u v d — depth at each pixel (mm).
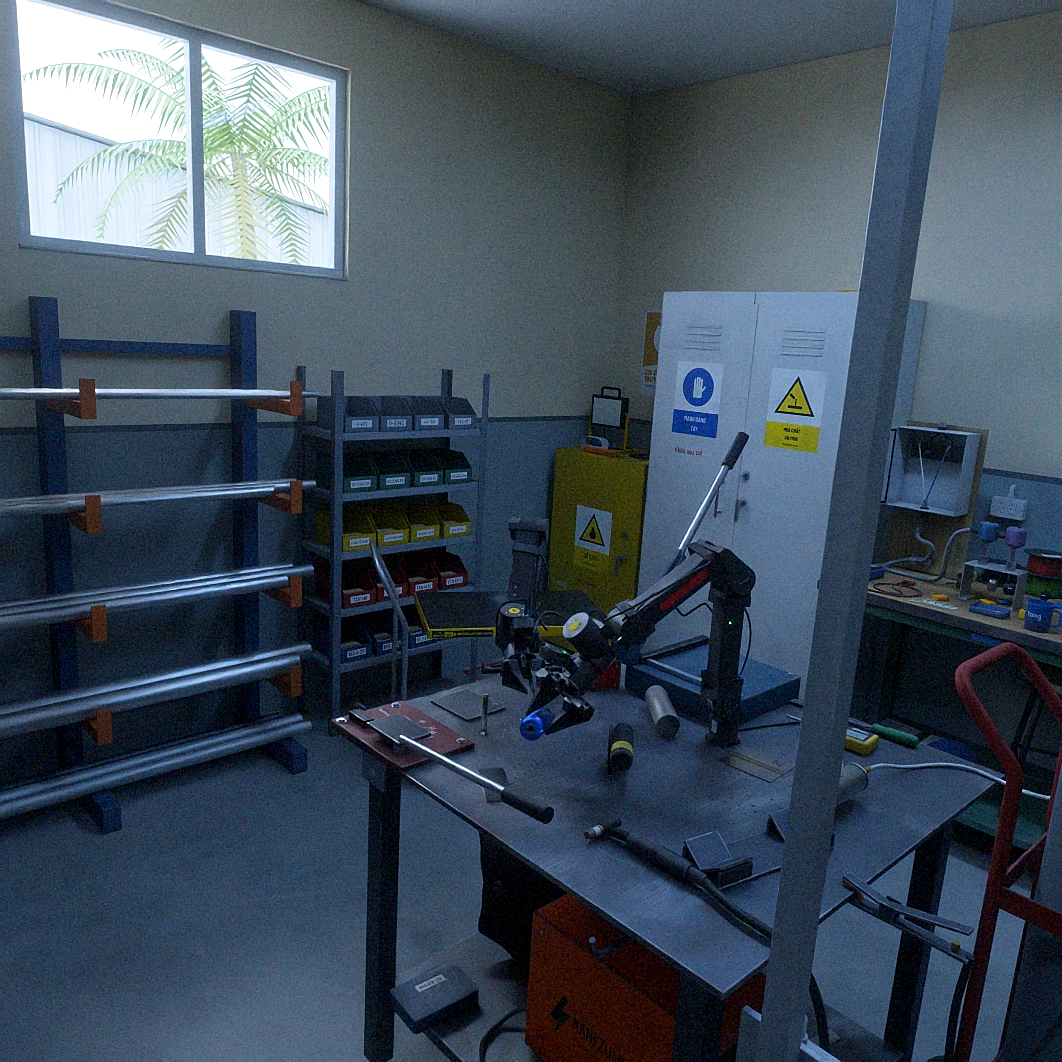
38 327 2802
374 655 3756
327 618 3818
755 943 1239
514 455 4437
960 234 3411
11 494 2936
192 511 3367
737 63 3877
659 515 4009
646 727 1917
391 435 3555
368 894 1926
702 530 3840
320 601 3663
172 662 3432
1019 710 3433
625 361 4721
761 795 1654
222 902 2569
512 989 2021
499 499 4427
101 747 3309
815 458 3408
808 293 3358
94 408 2620
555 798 1598
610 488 4267
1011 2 3051
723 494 3740
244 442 3343
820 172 3803
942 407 3529
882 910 1340
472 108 3862
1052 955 1456
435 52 3684
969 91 3334
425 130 3725
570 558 4522
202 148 3163
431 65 3684
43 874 2647
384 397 3756
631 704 2035
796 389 3436
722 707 1810
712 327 3688
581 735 1859
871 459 932
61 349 2911
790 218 3929
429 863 2819
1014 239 3274
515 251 4183
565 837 1474
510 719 1916
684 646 2229
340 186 3552
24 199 2825
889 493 3379
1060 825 1448
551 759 1745
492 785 1497
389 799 1858
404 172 3697
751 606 3695
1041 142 3176
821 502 3409
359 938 2453
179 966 2306
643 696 2085
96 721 2887
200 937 2419
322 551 3552
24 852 2748
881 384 914
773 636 3631
